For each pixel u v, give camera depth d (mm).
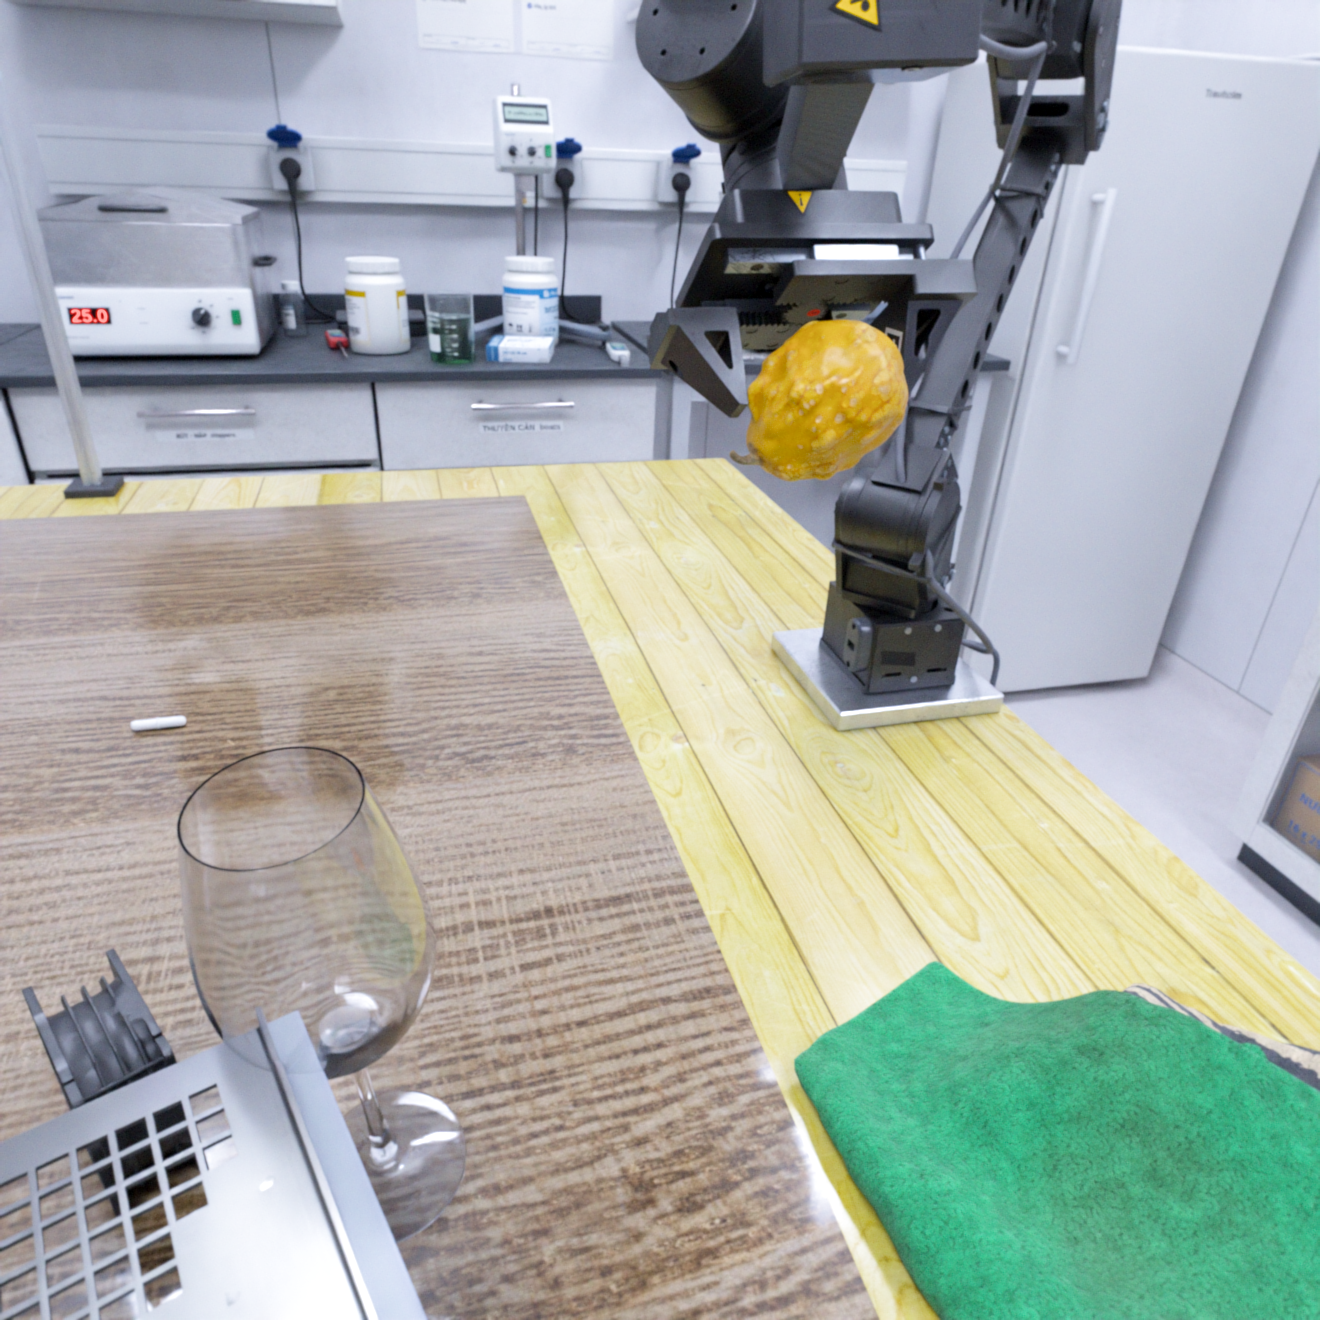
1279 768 1790
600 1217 412
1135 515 2316
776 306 447
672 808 677
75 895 577
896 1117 444
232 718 762
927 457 732
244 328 1754
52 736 730
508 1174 428
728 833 654
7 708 764
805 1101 467
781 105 402
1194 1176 396
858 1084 461
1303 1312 359
